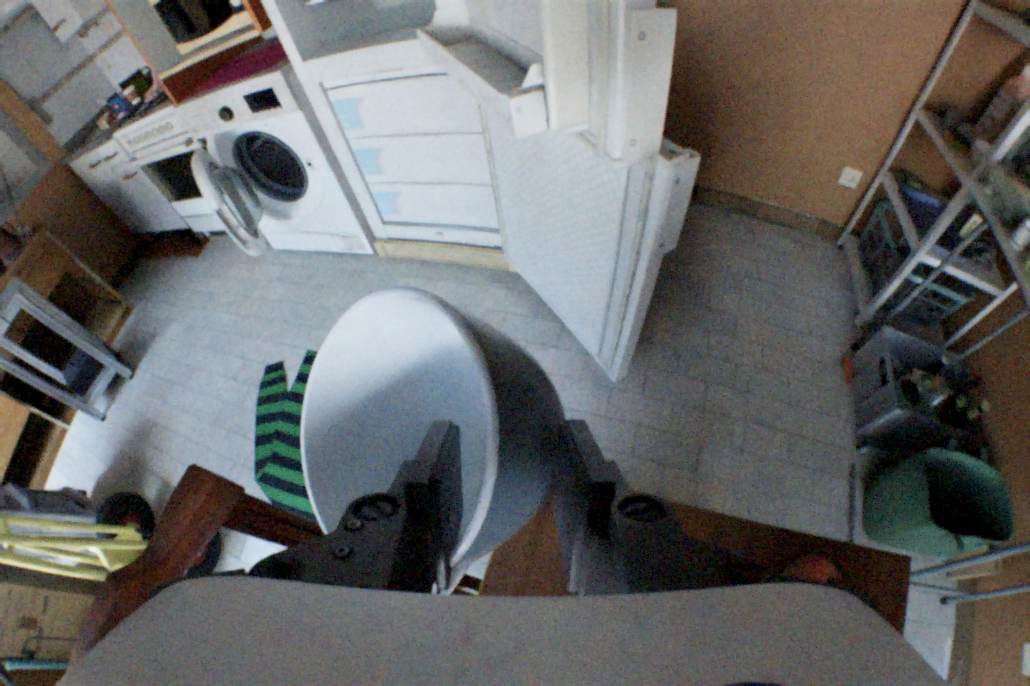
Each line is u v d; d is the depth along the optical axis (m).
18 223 1.373
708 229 1.391
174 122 1.195
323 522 0.134
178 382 1.614
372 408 0.162
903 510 0.685
